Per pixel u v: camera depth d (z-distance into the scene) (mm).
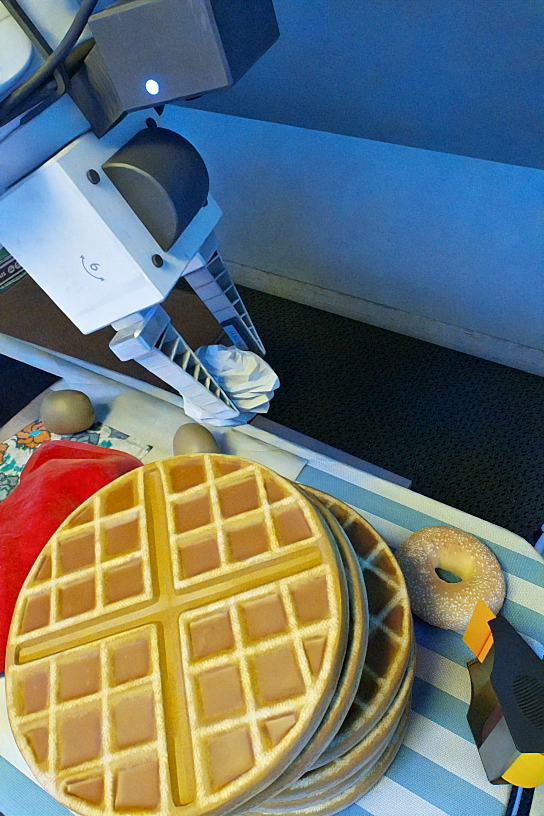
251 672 253
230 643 264
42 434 581
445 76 1048
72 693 270
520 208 1620
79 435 579
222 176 2065
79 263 262
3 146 242
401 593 336
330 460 555
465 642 420
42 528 458
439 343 2019
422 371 1929
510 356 1909
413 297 1974
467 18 808
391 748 361
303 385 1891
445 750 375
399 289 1982
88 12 196
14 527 467
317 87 1327
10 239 263
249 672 253
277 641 257
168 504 316
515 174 1572
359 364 1962
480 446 1684
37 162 245
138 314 277
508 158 1505
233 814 246
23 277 1361
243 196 2072
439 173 1673
